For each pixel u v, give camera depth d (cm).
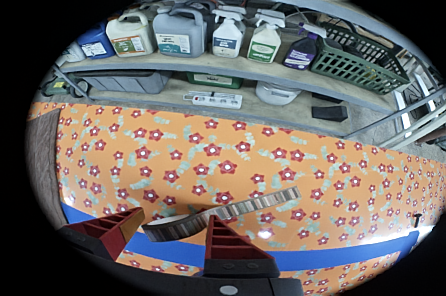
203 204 14.9
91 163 14.6
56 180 13.0
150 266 11.9
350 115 113.9
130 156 15.4
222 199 15.2
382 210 16.3
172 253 12.9
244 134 17.3
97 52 54.5
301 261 13.7
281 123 109.8
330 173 17.0
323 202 16.0
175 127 16.8
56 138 14.6
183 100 103.2
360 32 163.4
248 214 15.0
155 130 16.5
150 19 48.6
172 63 61.8
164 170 15.4
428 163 19.4
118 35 44.8
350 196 16.5
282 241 14.4
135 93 101.7
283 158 17.0
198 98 100.5
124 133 16.0
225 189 15.5
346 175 17.1
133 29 44.2
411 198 17.2
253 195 15.6
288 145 17.4
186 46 54.8
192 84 107.5
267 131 17.7
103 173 14.5
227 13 40.5
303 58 58.3
